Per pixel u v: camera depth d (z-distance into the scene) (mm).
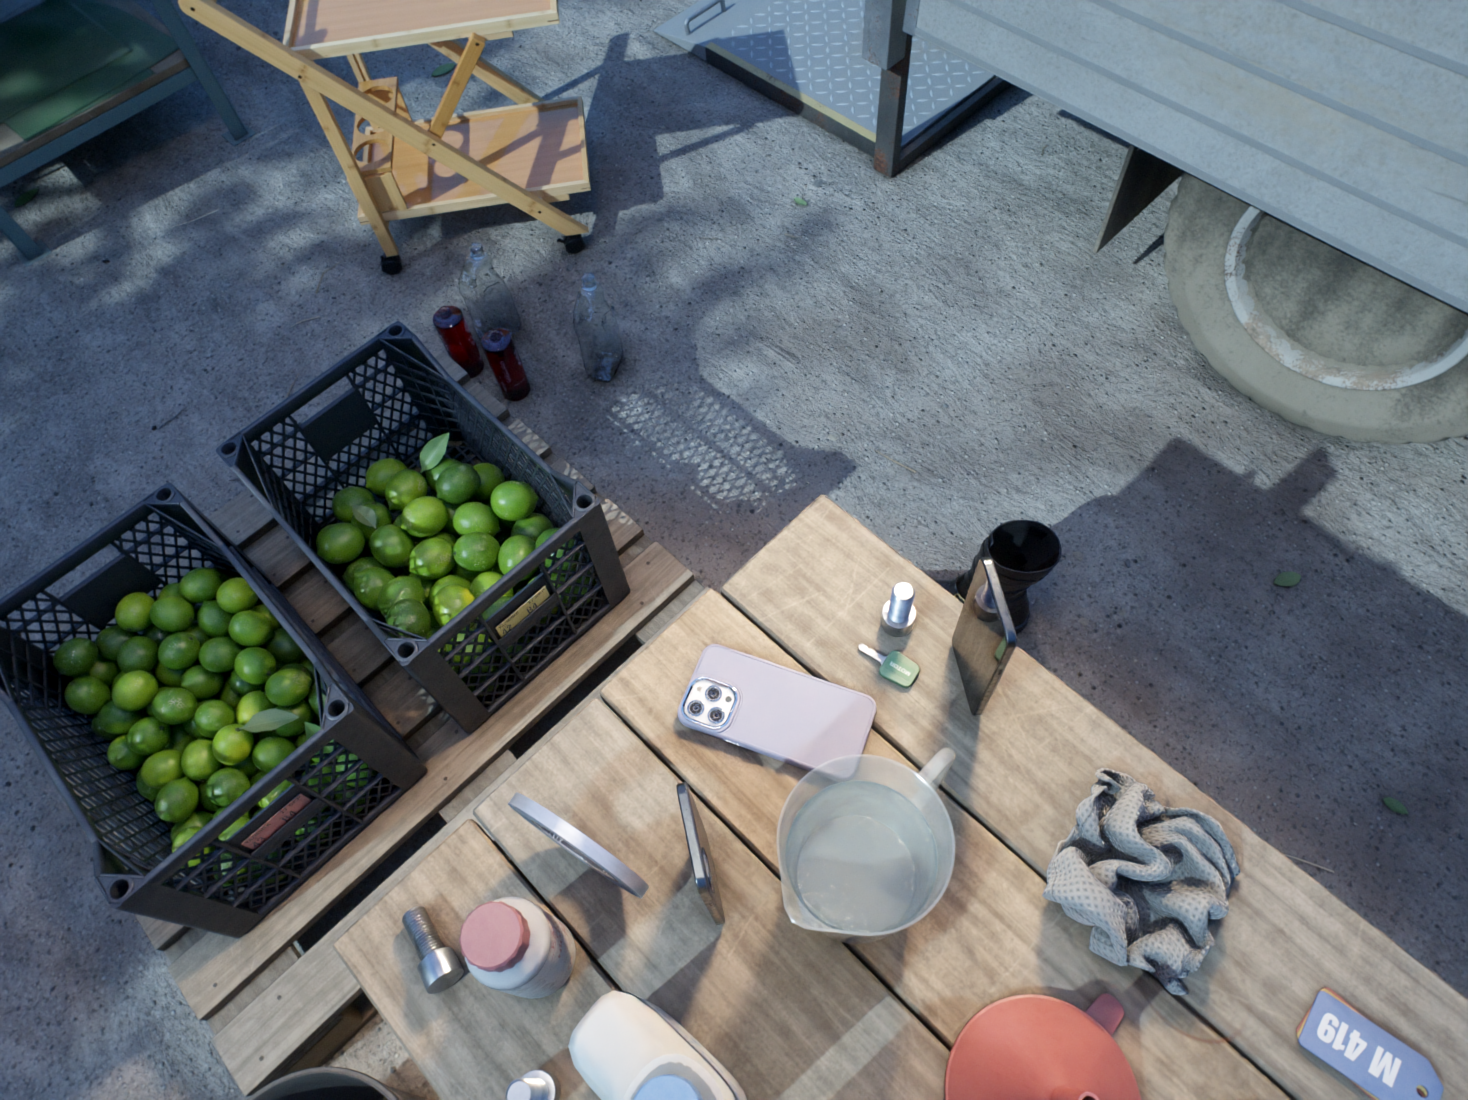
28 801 1682
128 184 2493
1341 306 1691
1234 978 719
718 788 816
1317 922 734
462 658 1391
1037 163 2317
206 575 1517
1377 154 1359
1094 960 732
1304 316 1757
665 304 2164
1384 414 1719
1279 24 1348
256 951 1398
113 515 1976
